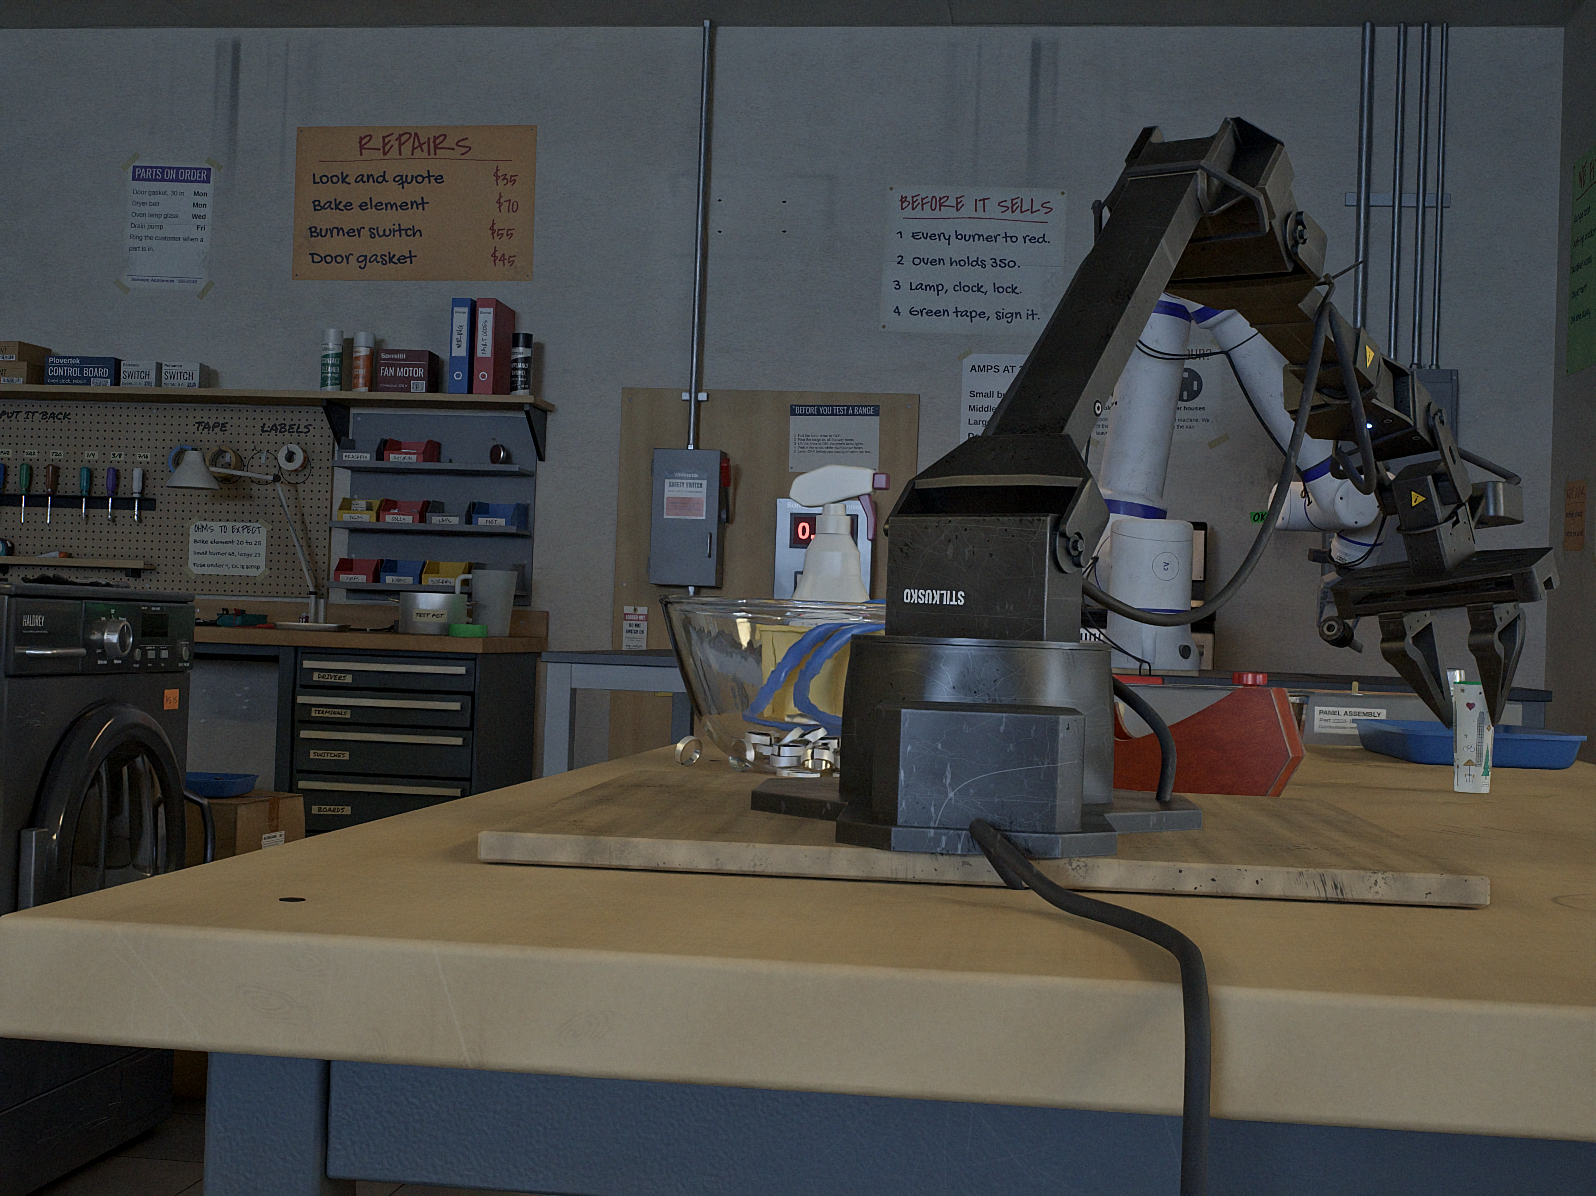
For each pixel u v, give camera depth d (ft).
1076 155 21.613
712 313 22.077
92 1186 11.470
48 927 2.132
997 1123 2.181
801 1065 2.028
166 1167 11.922
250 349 22.734
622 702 22.058
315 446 22.535
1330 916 2.528
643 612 21.995
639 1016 2.050
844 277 21.902
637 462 22.087
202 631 20.164
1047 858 2.680
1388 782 5.155
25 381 22.245
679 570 21.589
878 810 2.736
